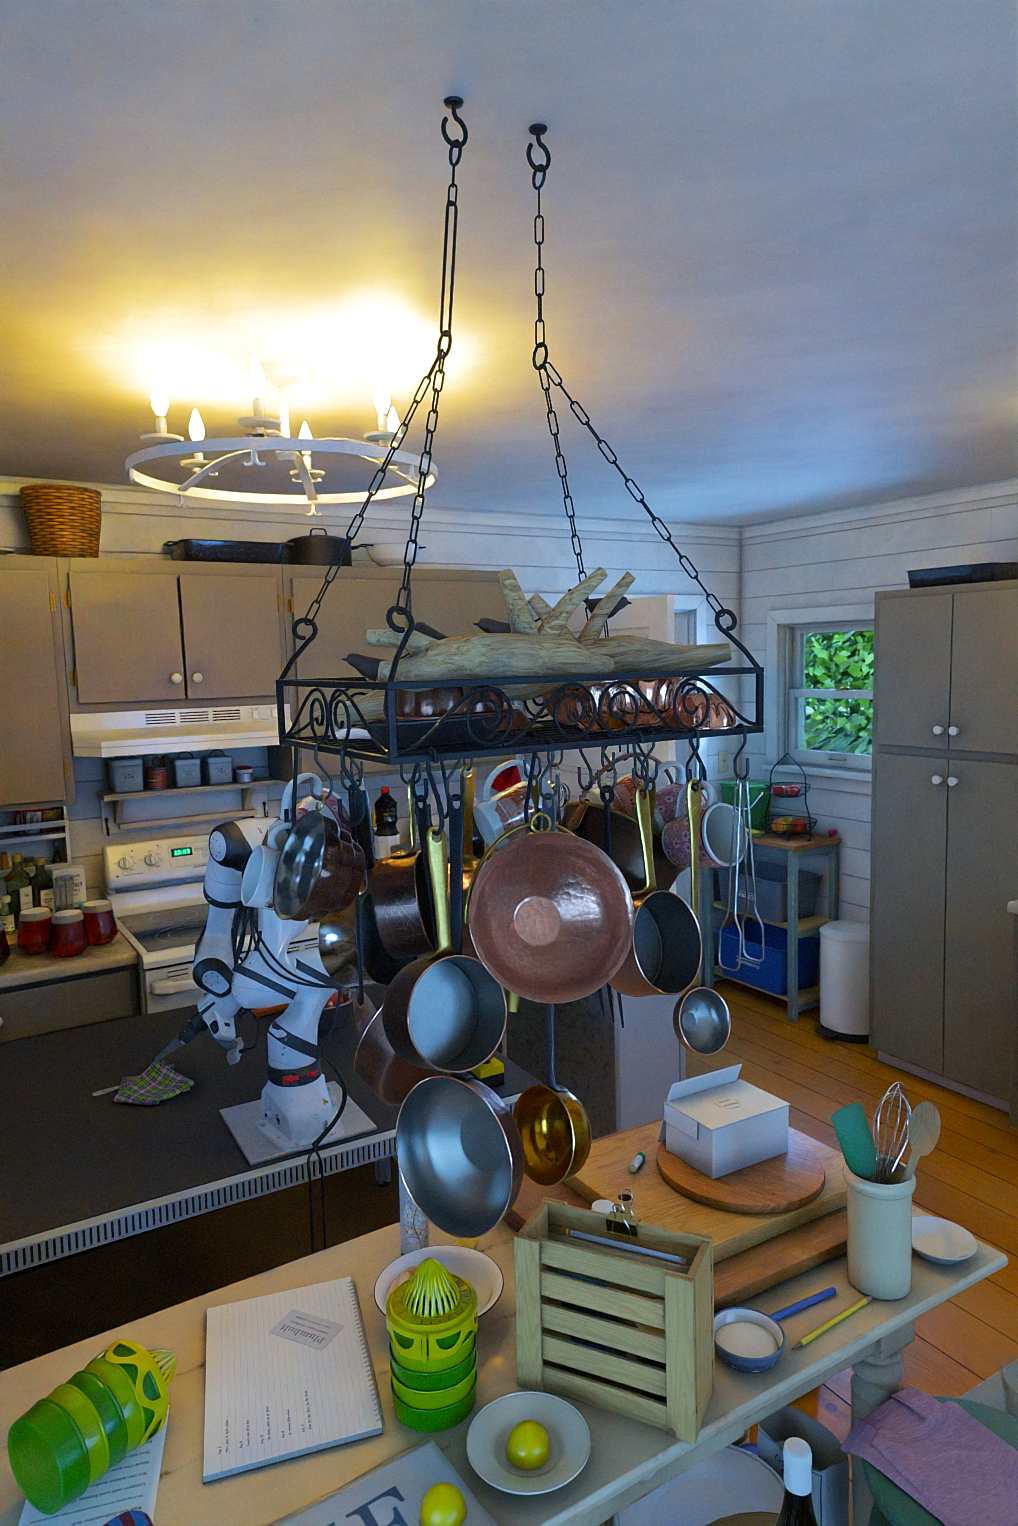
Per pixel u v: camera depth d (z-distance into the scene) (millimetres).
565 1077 3271
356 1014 1334
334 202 1431
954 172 1402
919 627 3922
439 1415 1193
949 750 3876
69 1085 2526
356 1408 1226
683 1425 1174
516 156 1313
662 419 2791
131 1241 3150
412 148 1287
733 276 1748
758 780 5324
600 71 1132
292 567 3688
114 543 3634
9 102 1177
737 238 1590
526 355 2164
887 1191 1389
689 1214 1529
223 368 2214
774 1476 1724
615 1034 3132
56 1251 1878
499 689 1153
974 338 2155
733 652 5331
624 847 1355
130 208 1442
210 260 1626
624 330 2017
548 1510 1089
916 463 3599
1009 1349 2599
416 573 3961
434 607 3995
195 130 1237
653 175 1375
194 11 1019
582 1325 1224
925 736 3938
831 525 4783
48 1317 2808
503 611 4170
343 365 2207
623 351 2155
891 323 2032
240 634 3586
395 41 1070
